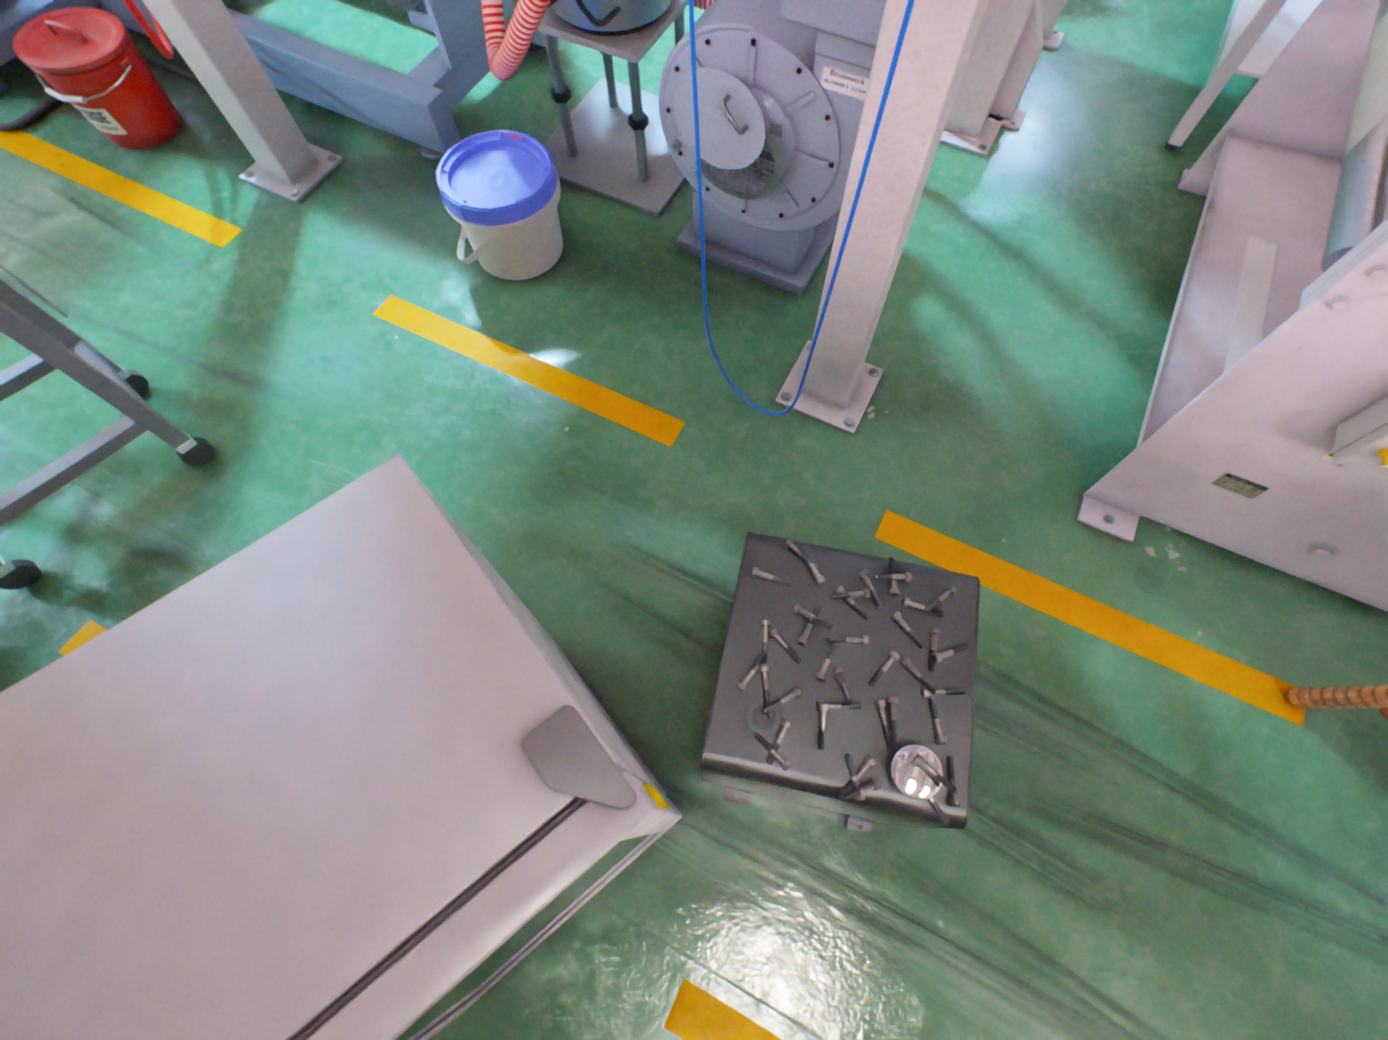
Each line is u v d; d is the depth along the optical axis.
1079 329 1.872
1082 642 1.500
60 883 0.556
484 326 1.878
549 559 1.585
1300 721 1.430
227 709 0.611
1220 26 2.435
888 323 1.881
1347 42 1.690
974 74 2.032
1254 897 1.296
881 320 1.886
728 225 1.864
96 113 2.053
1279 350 1.123
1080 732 1.419
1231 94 2.283
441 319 1.888
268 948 0.535
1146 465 1.468
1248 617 1.525
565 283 1.943
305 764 0.592
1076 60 2.369
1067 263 1.975
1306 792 1.373
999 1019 1.213
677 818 1.211
